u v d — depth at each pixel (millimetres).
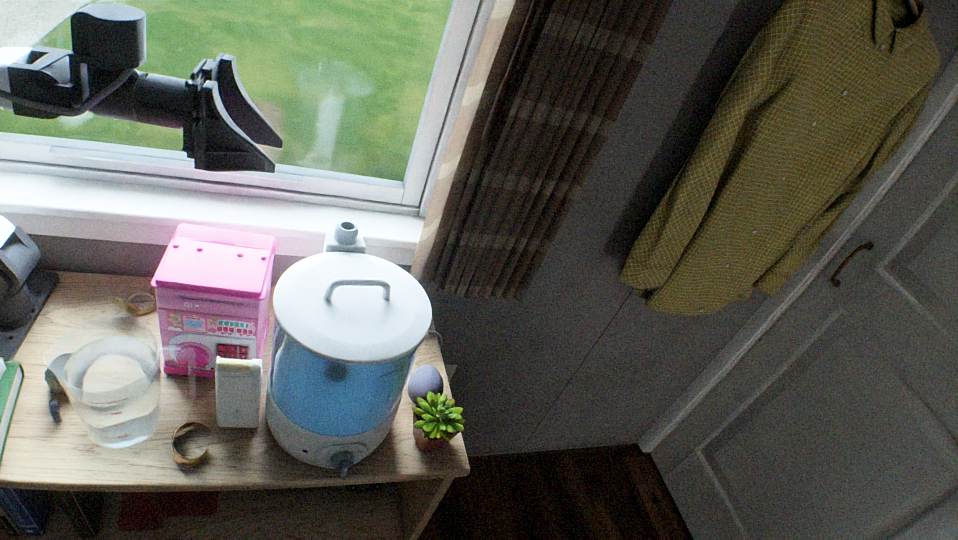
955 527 883
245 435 689
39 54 488
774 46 709
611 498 1636
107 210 727
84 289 779
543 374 1375
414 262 856
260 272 676
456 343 1192
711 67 844
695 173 850
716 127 804
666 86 850
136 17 468
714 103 897
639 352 1418
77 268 809
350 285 583
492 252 888
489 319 1160
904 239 1081
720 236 981
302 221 855
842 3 691
